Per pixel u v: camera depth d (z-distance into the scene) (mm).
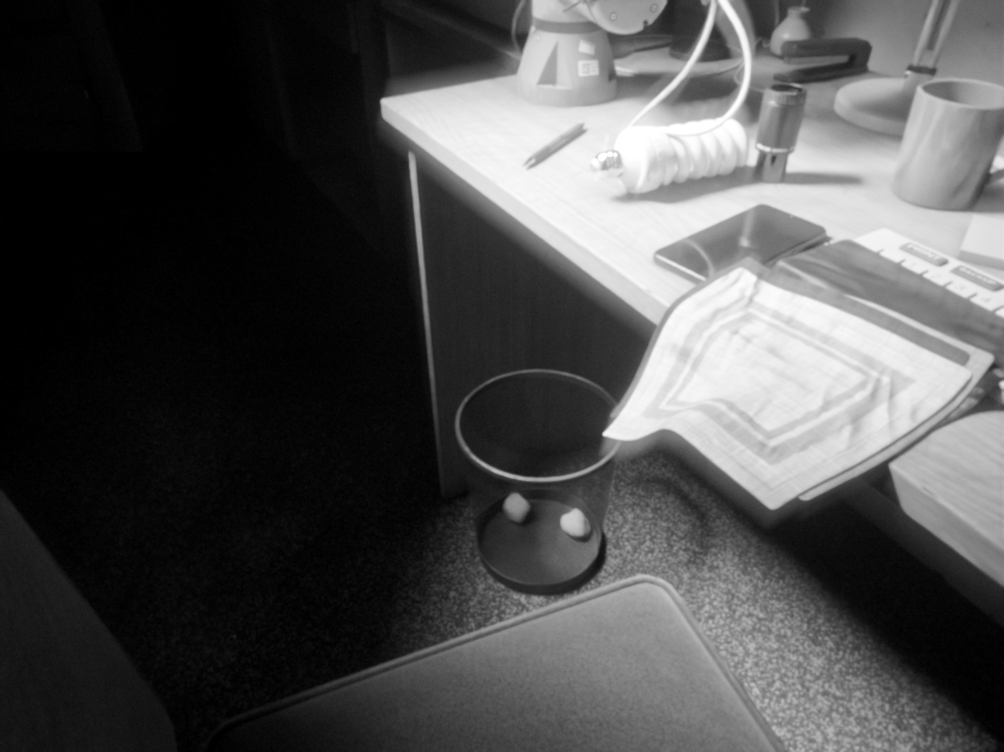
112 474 1494
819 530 1360
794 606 1235
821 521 1376
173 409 1650
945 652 1166
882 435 455
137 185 2598
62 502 1436
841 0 1120
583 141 853
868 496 1359
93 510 1419
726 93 980
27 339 1869
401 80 1593
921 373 497
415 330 1879
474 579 1285
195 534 1370
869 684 1126
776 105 709
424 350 1812
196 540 1359
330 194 2382
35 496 1450
